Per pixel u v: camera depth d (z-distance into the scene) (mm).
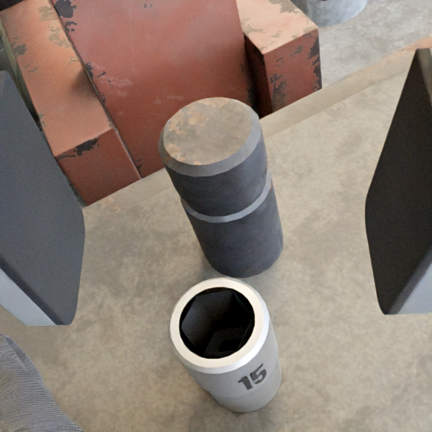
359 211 178
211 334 145
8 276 69
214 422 150
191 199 140
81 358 169
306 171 191
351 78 218
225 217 145
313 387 149
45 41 390
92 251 192
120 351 168
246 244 156
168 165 134
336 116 203
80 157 330
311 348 156
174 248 185
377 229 87
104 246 192
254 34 345
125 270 184
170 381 159
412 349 149
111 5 295
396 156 75
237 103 138
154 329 170
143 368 163
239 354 119
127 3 298
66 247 88
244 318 141
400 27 1617
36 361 172
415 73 66
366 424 141
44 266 78
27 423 133
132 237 191
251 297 126
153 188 207
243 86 377
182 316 136
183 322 126
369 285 162
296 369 153
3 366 153
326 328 158
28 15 415
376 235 88
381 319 156
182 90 357
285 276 170
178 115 140
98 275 185
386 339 152
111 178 353
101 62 317
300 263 172
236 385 126
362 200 180
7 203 66
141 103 350
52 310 80
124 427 154
